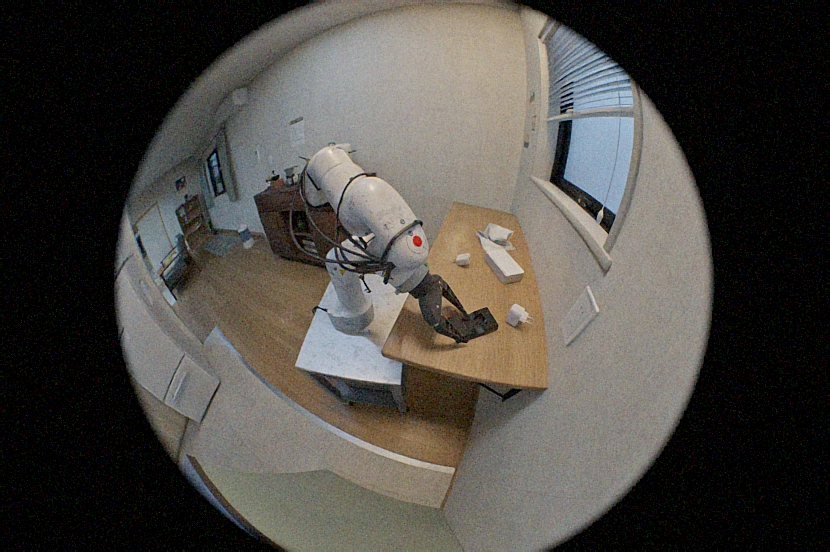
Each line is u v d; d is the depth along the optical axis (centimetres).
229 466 33.8
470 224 86.4
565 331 32.3
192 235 248.5
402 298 72.7
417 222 28.0
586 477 7.1
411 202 147.0
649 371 7.4
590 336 23.6
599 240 25.1
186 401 39.1
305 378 99.8
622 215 16.3
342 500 32.5
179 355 44.8
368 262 30.2
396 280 33.8
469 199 130.3
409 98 89.0
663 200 6.1
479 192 124.1
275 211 141.5
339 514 21.9
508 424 42.9
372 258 29.6
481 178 116.6
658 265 9.0
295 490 24.5
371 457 69.2
